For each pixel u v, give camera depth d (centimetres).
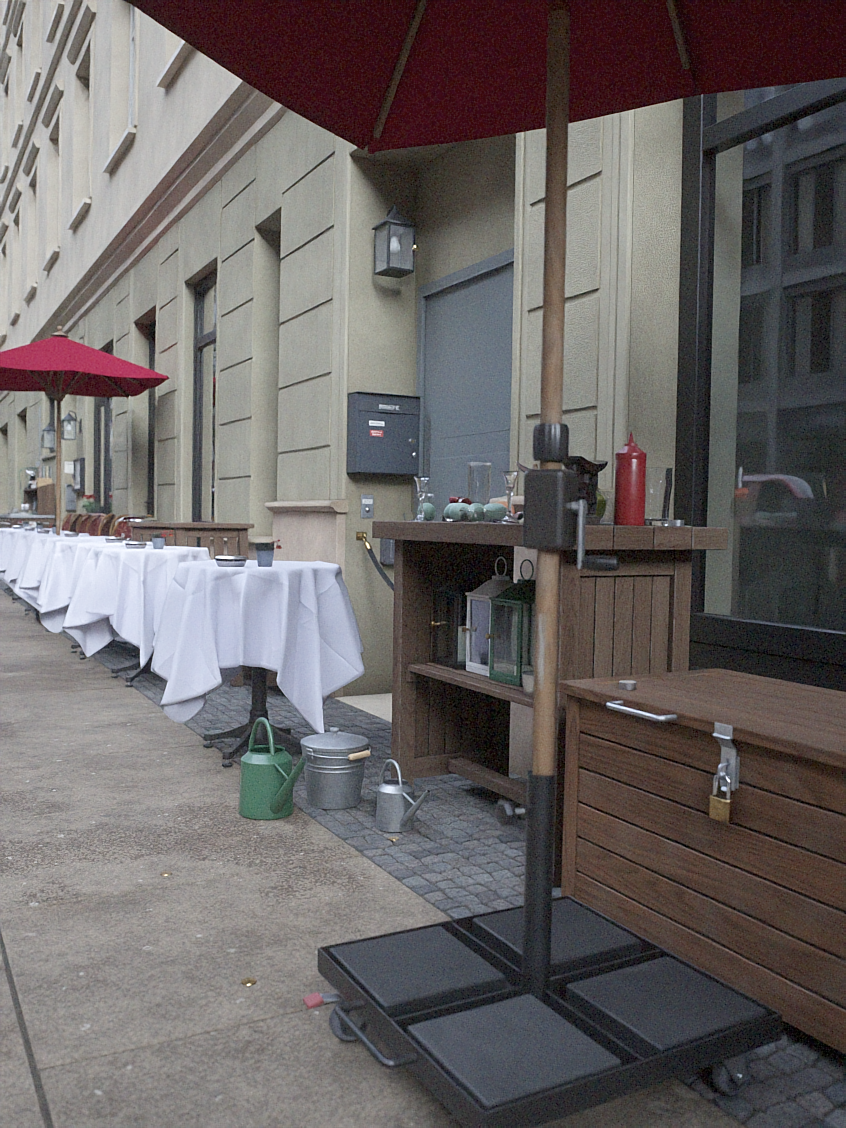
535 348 350.1
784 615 382.1
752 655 292.1
